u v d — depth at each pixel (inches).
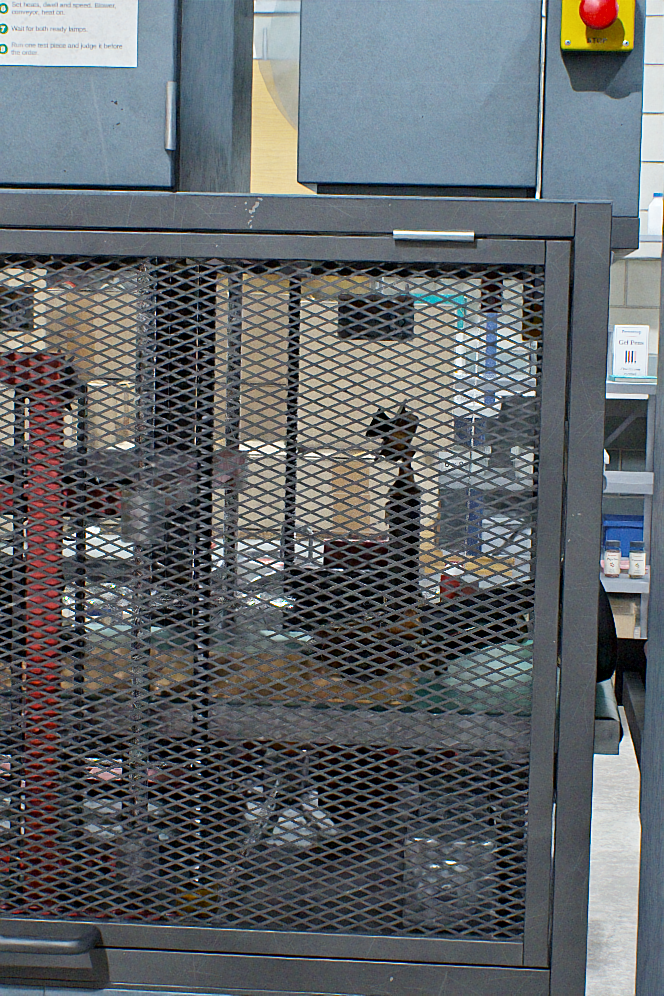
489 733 77.90
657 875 71.69
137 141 78.40
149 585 78.52
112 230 78.67
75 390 78.20
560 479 76.60
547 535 76.81
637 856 191.80
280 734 85.65
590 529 76.81
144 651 83.72
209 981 79.38
